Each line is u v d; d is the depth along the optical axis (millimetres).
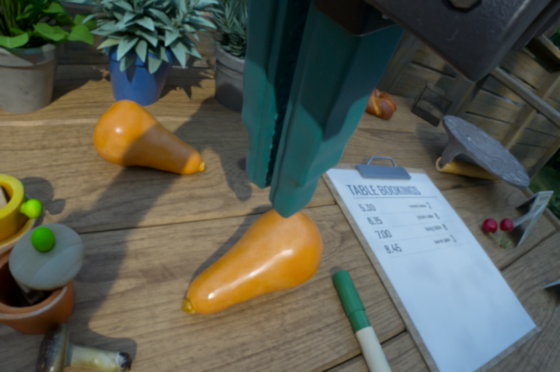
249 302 262
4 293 162
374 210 408
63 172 281
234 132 434
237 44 407
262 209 350
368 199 420
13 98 294
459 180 588
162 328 219
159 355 203
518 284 414
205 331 230
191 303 223
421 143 646
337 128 86
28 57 269
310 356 244
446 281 357
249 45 86
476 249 429
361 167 459
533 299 401
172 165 317
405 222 413
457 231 444
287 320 262
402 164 541
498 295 372
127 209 283
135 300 226
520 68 1242
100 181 293
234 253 243
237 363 220
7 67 266
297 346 247
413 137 653
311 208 376
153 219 287
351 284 293
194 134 400
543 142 2205
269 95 93
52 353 149
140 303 226
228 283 228
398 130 658
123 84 369
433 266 369
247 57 90
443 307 325
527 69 1276
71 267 173
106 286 223
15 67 270
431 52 937
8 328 172
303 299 283
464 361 279
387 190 453
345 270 304
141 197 299
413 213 435
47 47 283
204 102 465
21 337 172
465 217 493
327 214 378
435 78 1040
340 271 302
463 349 290
